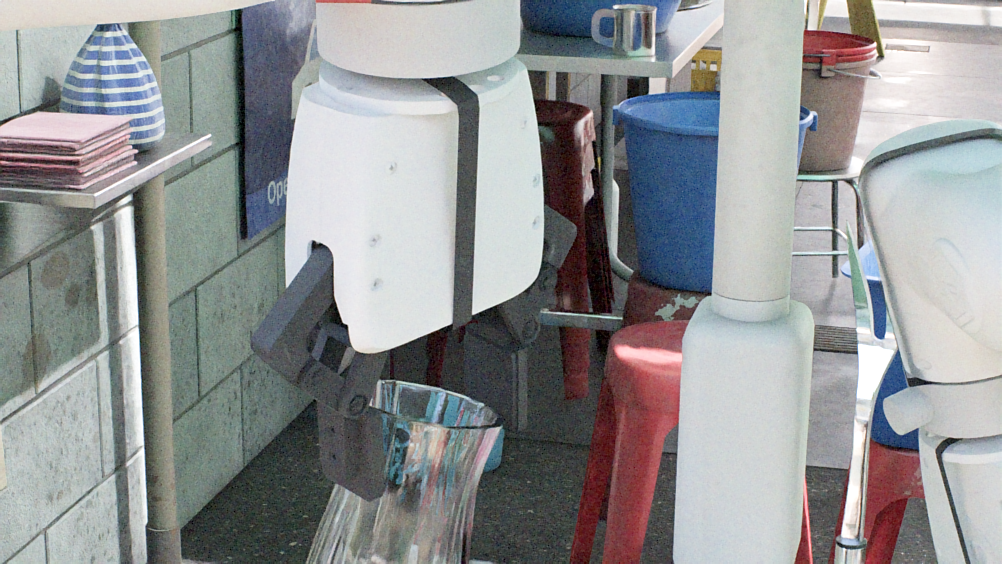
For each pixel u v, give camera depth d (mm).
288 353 731
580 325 3914
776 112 917
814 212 5720
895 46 8742
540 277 815
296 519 3477
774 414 942
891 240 857
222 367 3545
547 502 3573
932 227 806
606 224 4702
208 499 3527
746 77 913
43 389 2850
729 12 914
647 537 3424
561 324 3923
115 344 3091
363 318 733
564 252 824
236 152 3534
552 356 4387
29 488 2819
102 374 3043
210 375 3491
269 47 3602
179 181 3283
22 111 2713
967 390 874
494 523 3476
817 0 7268
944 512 945
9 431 2745
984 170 814
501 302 794
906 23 9481
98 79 2692
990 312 777
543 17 3995
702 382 946
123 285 3097
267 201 3670
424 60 698
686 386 952
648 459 2910
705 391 947
